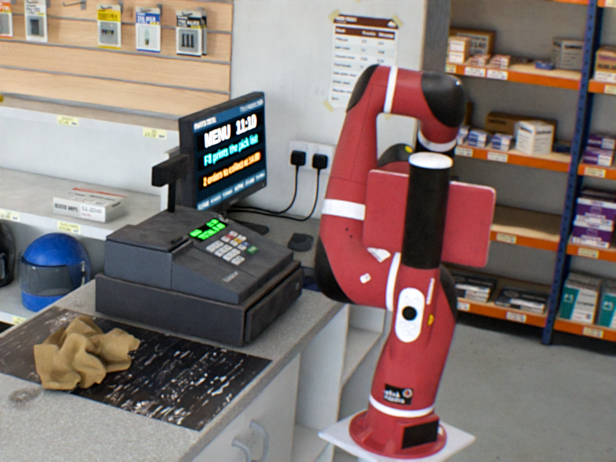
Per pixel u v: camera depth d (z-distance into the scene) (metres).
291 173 3.325
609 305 4.367
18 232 3.976
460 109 2.113
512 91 4.753
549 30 4.586
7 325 4.005
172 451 1.929
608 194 4.387
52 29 3.633
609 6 4.016
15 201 3.511
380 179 2.010
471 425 3.831
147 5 3.415
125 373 2.239
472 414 3.915
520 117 4.674
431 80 2.105
